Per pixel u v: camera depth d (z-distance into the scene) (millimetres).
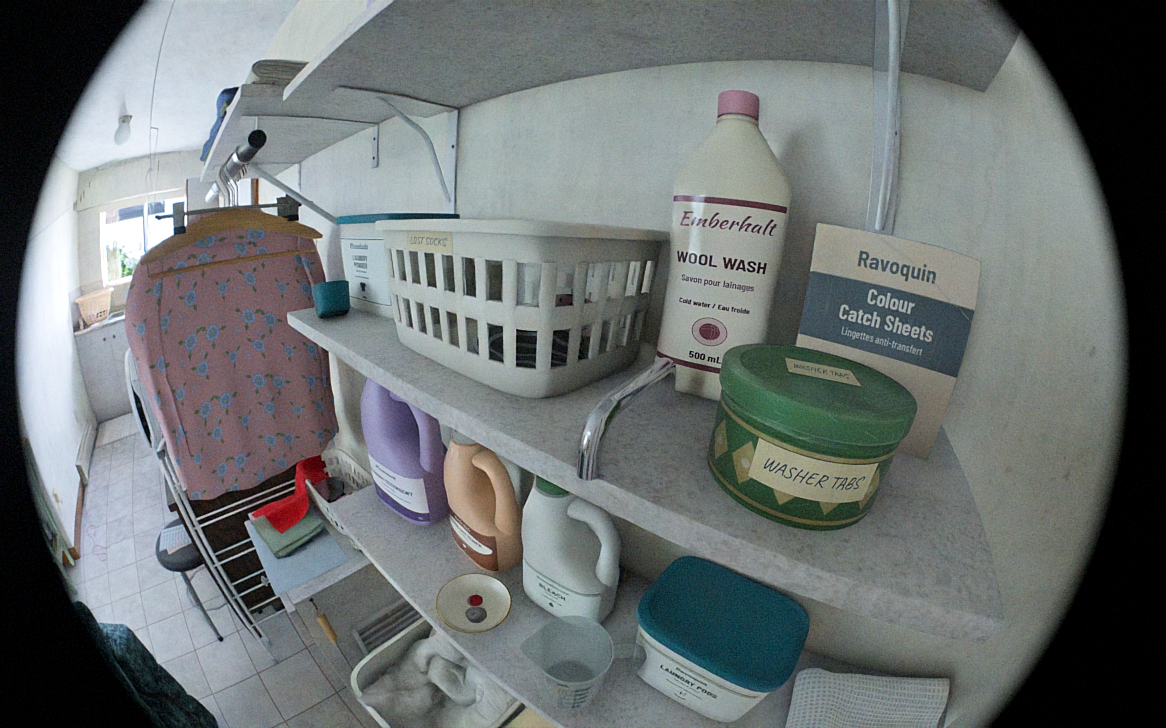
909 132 226
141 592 940
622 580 501
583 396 285
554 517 410
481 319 265
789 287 328
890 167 227
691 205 259
